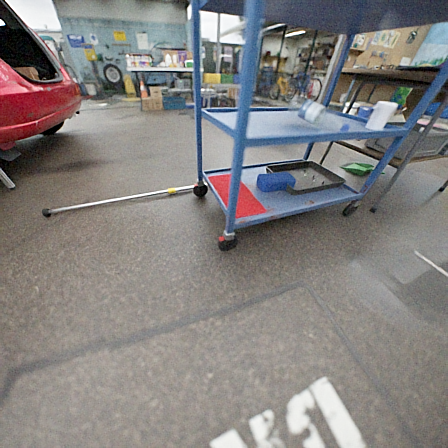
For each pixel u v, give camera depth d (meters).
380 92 4.749
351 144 1.081
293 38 8.336
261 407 0.418
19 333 0.522
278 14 0.582
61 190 1.166
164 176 1.335
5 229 0.870
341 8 0.490
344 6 0.475
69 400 0.416
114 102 4.511
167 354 0.501
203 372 0.471
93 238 0.841
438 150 0.962
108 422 0.391
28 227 0.886
